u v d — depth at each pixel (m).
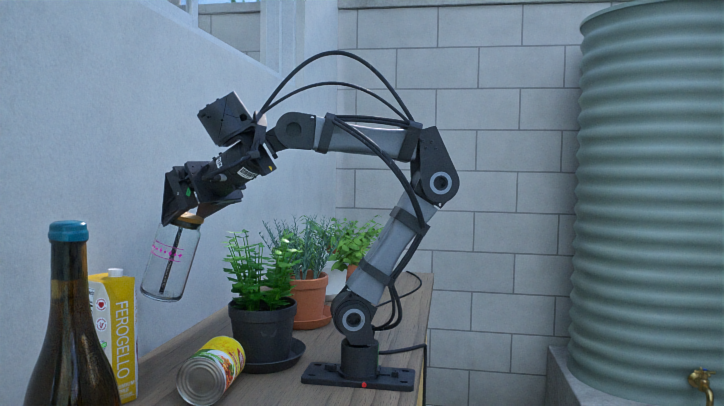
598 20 1.992
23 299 0.706
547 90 2.460
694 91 1.790
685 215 1.817
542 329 2.529
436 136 0.840
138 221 0.969
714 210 1.809
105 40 0.861
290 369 0.924
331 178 2.556
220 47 1.293
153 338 1.029
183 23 1.179
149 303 1.012
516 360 2.558
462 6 2.500
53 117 0.752
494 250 2.544
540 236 2.505
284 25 2.005
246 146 0.808
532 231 2.510
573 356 2.141
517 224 2.519
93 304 0.740
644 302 1.872
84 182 0.821
